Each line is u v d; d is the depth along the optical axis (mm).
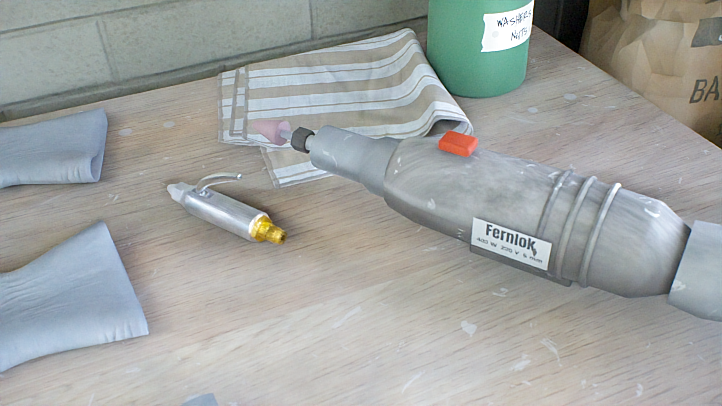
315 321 418
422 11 819
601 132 571
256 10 737
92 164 556
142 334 404
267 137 525
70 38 679
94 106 636
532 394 371
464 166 433
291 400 374
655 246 382
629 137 563
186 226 494
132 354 403
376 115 596
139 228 494
